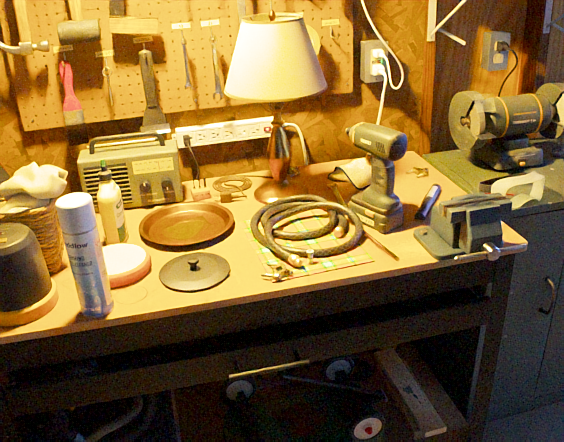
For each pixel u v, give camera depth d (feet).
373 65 5.520
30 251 3.575
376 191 4.458
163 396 5.669
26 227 3.670
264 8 5.130
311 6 5.223
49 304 3.733
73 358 3.815
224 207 4.861
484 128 5.448
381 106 5.551
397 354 6.151
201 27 5.070
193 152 5.635
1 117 5.043
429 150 6.600
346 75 5.591
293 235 4.404
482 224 3.902
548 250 5.357
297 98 4.418
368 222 4.555
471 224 3.883
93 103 5.122
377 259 4.163
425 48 5.750
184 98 5.307
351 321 4.496
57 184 3.915
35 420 4.672
